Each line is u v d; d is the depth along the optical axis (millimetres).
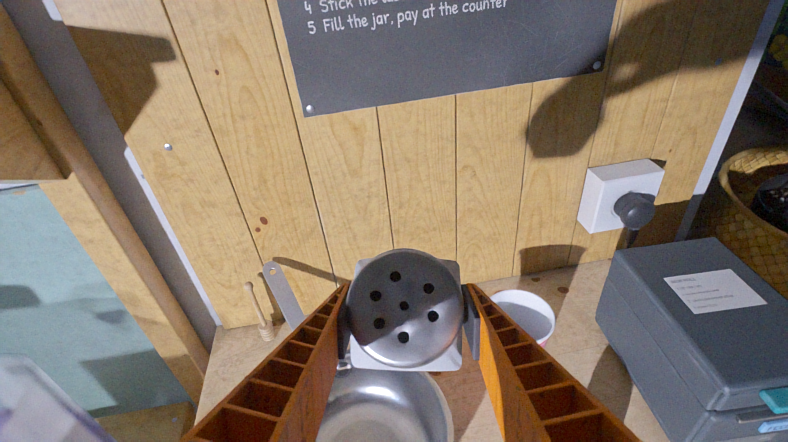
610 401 474
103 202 443
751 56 502
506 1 405
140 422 625
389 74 429
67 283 516
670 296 419
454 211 552
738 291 415
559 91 474
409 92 444
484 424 468
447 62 431
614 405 470
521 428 82
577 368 511
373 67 423
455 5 400
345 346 134
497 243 599
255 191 490
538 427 73
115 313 556
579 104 488
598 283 618
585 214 567
